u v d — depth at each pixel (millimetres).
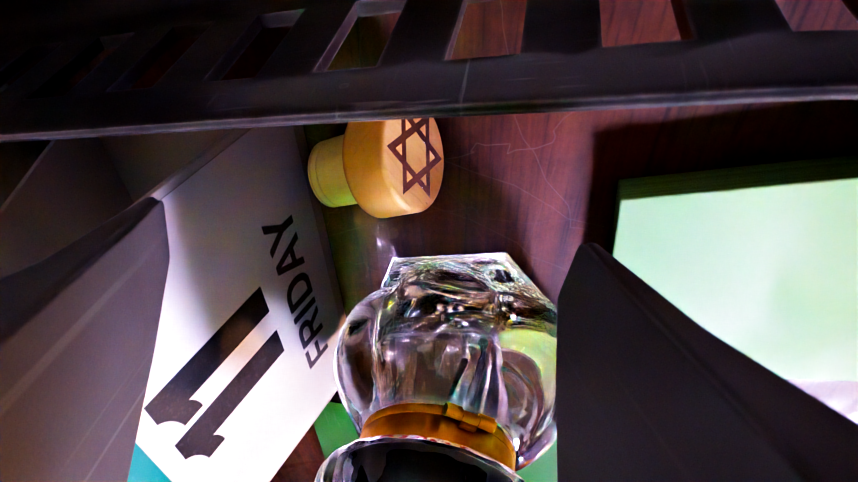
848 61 61
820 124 115
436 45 87
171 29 123
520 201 152
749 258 135
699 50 69
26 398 55
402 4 106
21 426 55
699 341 61
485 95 73
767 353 158
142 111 95
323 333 205
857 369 153
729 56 67
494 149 142
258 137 138
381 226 175
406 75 82
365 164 125
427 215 166
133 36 125
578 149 136
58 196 150
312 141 157
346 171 130
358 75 86
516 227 160
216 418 165
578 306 84
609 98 68
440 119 140
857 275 130
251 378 174
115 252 70
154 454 146
